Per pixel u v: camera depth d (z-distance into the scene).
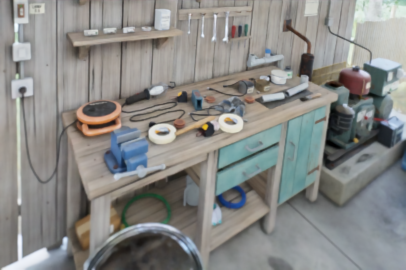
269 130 1.685
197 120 1.572
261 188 1.931
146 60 1.818
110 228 1.591
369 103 2.515
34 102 1.479
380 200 2.237
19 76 1.420
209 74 2.144
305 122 1.901
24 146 1.487
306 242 1.849
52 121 1.547
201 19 2.017
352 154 2.431
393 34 4.053
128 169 1.108
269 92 2.002
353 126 2.371
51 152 1.571
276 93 1.984
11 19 1.361
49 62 1.489
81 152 1.264
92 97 1.654
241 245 1.794
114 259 1.037
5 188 1.469
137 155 1.131
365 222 2.032
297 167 1.937
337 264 1.732
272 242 1.830
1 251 1.509
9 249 1.530
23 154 1.491
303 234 1.901
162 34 1.648
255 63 2.285
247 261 1.703
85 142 1.331
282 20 2.534
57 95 1.541
